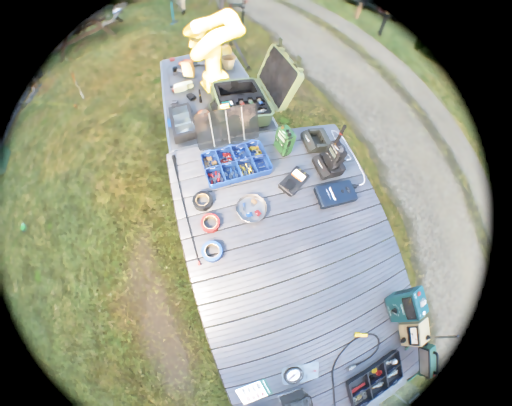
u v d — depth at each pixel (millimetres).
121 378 1016
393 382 465
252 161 735
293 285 619
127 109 1829
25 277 1167
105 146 1654
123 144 1653
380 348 539
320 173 743
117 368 1039
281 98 875
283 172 754
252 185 730
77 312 1148
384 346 541
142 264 1318
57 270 1238
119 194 1482
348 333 564
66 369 954
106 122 1767
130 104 1857
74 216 1407
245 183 731
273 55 852
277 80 869
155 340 1148
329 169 729
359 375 492
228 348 546
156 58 2218
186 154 766
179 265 1331
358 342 552
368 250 664
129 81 2009
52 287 1187
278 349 548
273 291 611
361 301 602
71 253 1301
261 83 977
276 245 660
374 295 609
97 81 2079
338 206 717
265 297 604
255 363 531
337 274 633
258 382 507
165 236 1394
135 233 1390
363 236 682
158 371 1061
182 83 1041
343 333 565
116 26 3024
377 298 605
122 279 1267
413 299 459
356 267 642
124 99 1893
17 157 1622
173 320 1205
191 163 752
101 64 2261
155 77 2032
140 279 1280
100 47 2577
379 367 509
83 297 1196
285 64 786
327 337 561
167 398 999
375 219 708
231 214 690
